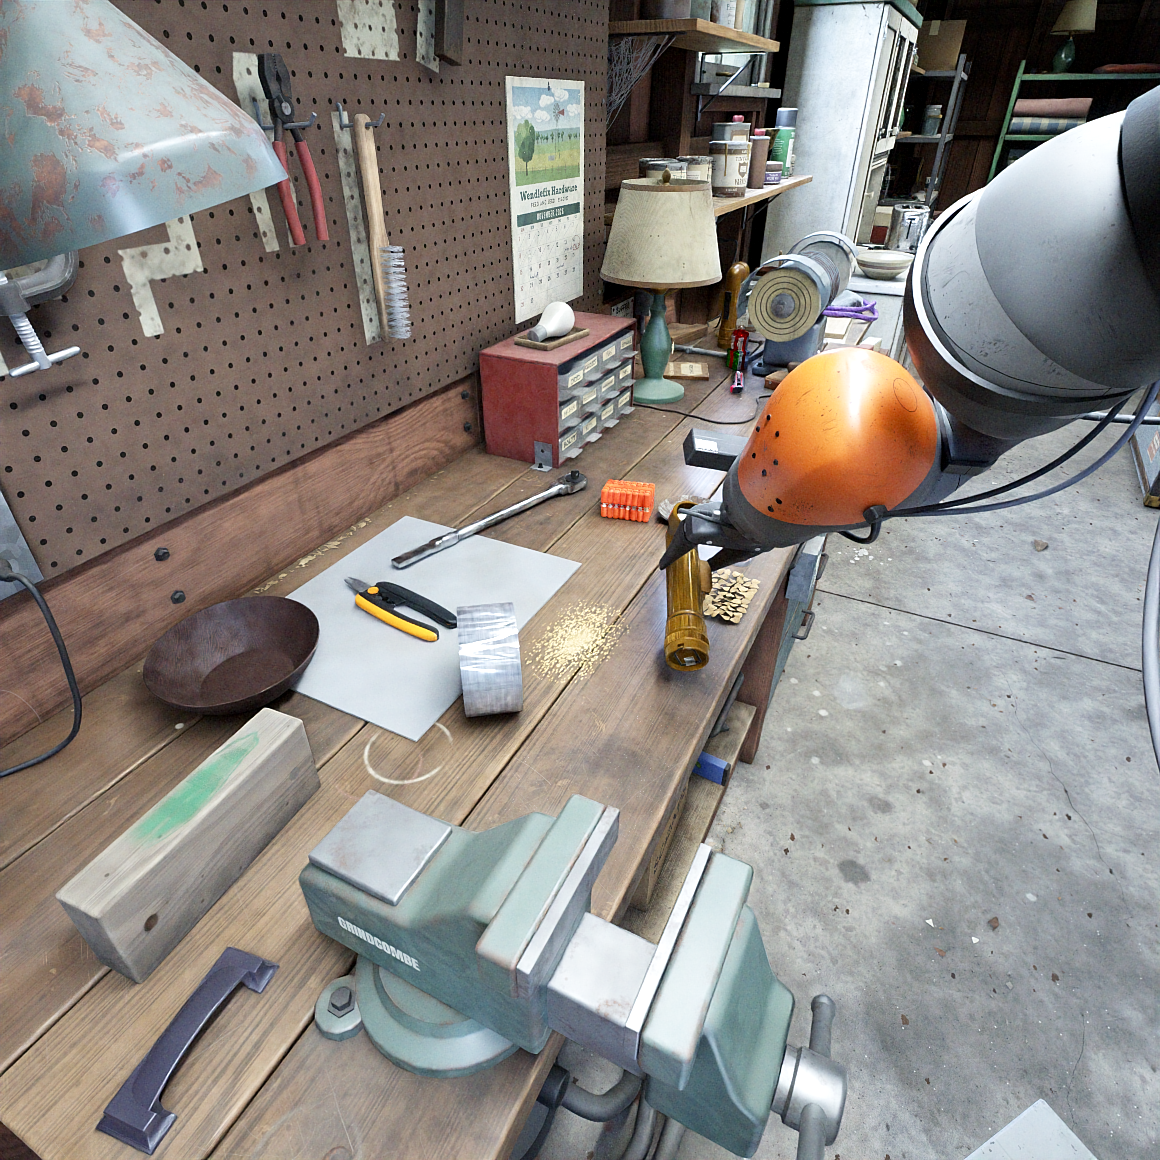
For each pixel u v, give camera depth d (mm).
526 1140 1074
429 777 682
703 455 712
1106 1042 1293
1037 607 2423
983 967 1405
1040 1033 1305
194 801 550
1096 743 1903
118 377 706
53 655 733
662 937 375
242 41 733
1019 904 1517
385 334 978
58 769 689
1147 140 301
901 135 4131
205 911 564
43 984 520
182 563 841
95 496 715
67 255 602
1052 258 328
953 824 1686
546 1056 487
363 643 848
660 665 821
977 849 1629
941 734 1929
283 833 629
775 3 2315
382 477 1126
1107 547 2757
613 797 663
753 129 2442
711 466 727
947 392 402
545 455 1263
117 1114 440
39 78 290
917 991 1367
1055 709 2011
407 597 904
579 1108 999
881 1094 1224
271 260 829
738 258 2671
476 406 1313
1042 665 2170
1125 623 2349
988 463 524
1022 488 3185
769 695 1794
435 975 459
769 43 1738
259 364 850
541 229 1326
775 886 1551
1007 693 2066
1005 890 1544
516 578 967
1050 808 1726
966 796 1755
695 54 1849
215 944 546
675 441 1374
